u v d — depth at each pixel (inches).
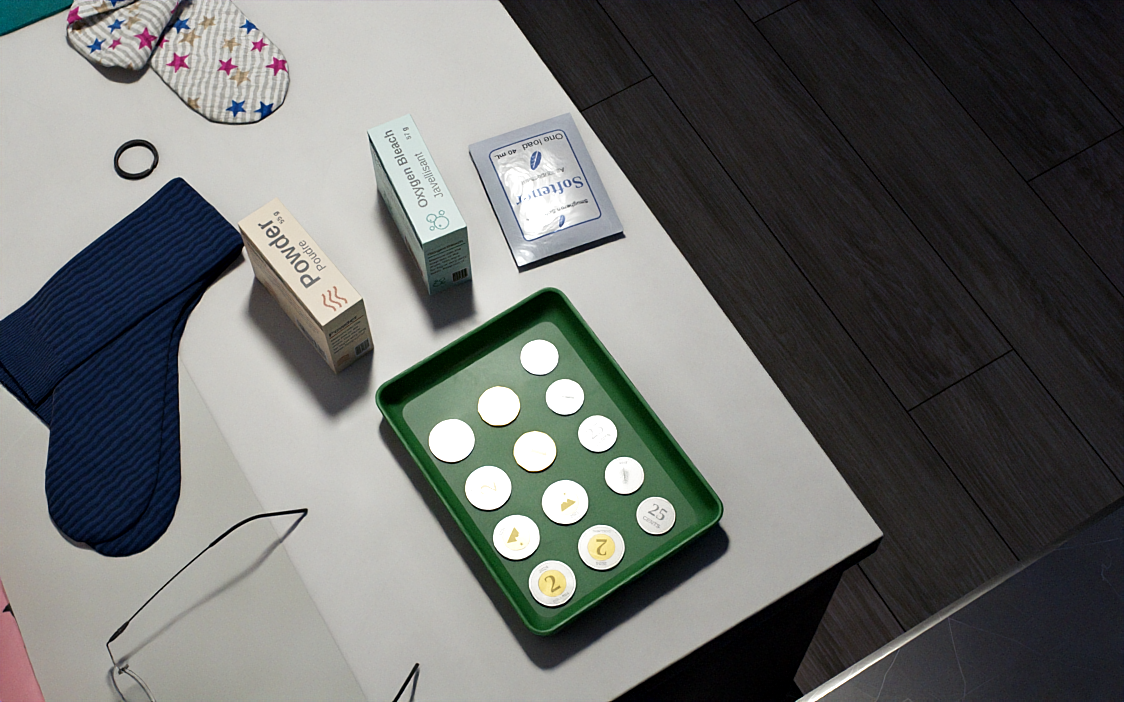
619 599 37.97
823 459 39.50
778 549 38.50
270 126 43.82
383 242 42.22
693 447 39.65
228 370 40.61
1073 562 24.25
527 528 38.51
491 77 44.50
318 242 42.22
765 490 39.15
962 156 91.06
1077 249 88.41
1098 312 86.70
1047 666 23.56
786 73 93.59
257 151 43.46
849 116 92.27
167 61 44.53
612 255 42.02
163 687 37.01
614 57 94.12
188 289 41.15
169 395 40.06
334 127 43.79
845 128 91.91
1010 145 91.37
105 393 39.89
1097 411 84.16
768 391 40.31
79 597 37.95
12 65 44.73
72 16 44.67
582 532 38.53
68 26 44.71
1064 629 23.80
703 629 37.65
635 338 40.97
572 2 95.88
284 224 39.44
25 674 36.02
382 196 42.76
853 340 86.04
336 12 45.49
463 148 43.48
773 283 87.53
